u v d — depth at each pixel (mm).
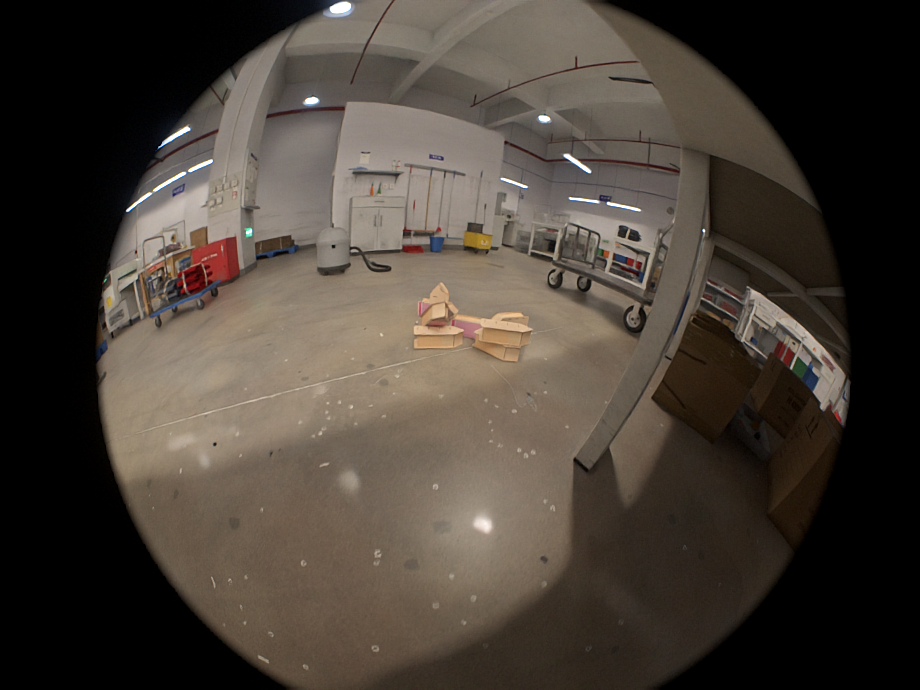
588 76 1840
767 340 1732
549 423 626
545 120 3490
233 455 333
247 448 369
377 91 2792
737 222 409
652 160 3616
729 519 262
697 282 880
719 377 510
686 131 108
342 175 2411
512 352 870
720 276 1100
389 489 405
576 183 6513
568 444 562
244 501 260
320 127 2752
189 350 587
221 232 1500
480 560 305
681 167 173
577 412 675
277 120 1911
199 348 625
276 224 3553
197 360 554
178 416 309
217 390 475
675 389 677
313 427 491
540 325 1259
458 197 3675
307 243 4315
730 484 365
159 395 303
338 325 985
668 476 450
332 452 447
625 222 5642
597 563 285
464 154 3209
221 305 1114
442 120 2600
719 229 613
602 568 274
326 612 157
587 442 472
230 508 227
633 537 321
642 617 151
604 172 5465
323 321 1006
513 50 1570
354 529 313
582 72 1773
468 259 3163
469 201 3832
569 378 836
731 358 459
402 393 662
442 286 1017
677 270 251
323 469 403
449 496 415
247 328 859
